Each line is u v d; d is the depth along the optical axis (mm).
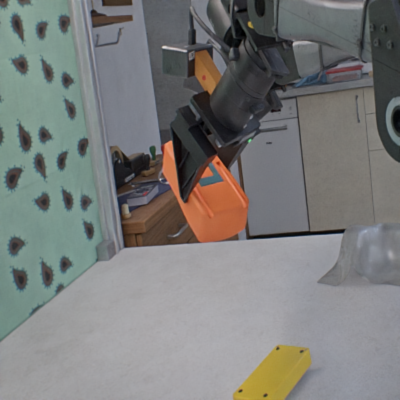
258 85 728
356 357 912
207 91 775
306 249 1364
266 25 667
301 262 1297
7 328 1182
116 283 1351
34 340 1142
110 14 2285
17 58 1268
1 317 1168
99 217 1534
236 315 1108
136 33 2496
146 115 2532
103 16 1882
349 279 1177
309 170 3697
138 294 1272
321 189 3700
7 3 1250
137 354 1028
